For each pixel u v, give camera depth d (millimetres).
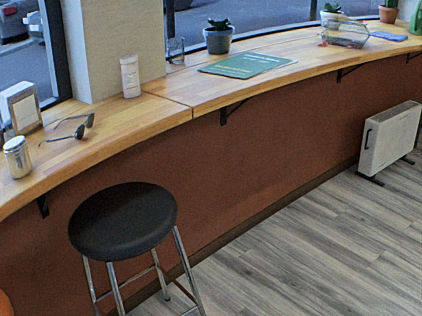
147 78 1253
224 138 1717
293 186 2326
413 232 2288
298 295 1937
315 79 1937
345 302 1924
